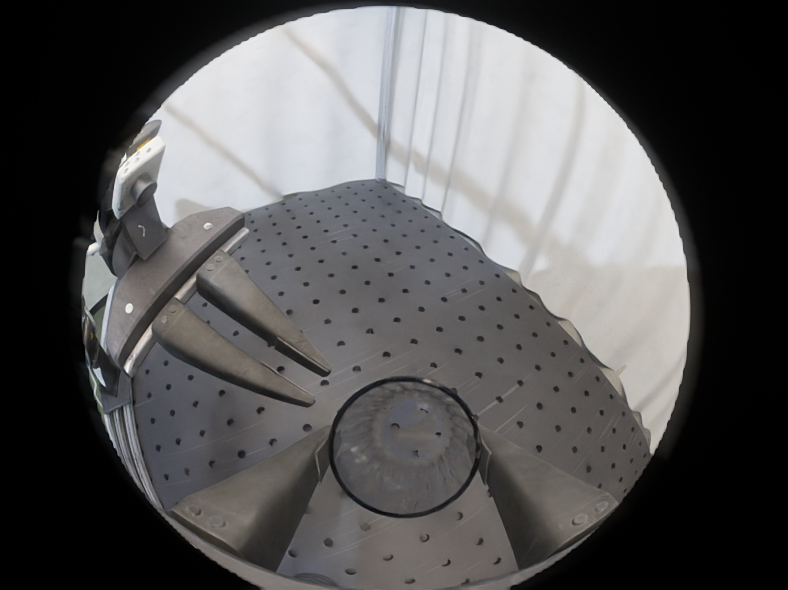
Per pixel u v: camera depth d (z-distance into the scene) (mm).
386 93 654
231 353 135
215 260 151
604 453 315
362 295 522
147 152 77
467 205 638
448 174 665
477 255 630
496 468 88
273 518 57
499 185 537
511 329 488
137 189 84
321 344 445
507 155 482
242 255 586
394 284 546
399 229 677
